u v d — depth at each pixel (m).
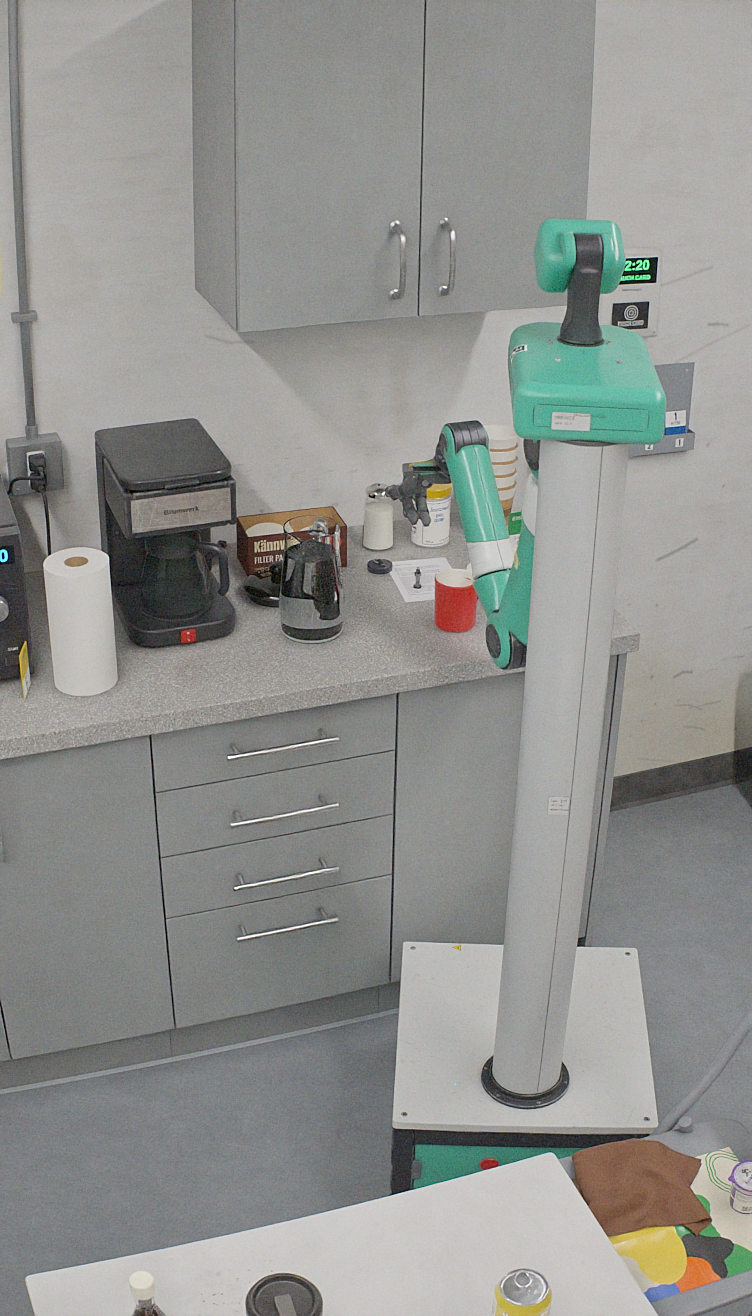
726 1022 3.182
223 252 2.621
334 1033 3.156
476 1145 2.554
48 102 2.614
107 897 2.735
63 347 2.852
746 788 3.992
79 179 2.706
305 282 2.598
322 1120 2.927
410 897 2.986
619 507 2.064
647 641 3.688
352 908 2.948
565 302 2.790
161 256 2.835
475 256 2.684
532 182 2.652
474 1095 2.592
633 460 3.428
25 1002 2.783
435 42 2.465
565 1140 2.539
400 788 2.849
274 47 2.377
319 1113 2.944
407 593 2.950
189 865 2.765
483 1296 1.693
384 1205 1.826
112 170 2.720
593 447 1.995
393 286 2.658
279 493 3.161
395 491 2.859
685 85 3.029
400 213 2.596
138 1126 2.894
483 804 2.939
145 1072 3.032
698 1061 3.075
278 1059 3.081
